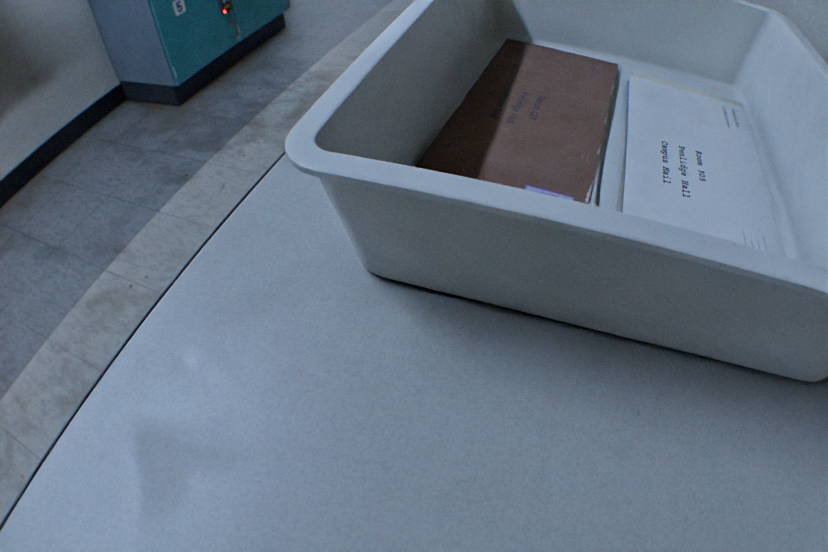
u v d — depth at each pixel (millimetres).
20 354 1240
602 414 200
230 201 1661
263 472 183
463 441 193
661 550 162
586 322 218
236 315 233
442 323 230
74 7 1710
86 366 1226
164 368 213
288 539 167
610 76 372
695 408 200
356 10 2839
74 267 1467
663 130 322
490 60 387
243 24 2272
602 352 219
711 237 150
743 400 201
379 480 183
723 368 212
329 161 173
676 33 372
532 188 277
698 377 210
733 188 283
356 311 235
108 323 1322
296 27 2681
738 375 209
